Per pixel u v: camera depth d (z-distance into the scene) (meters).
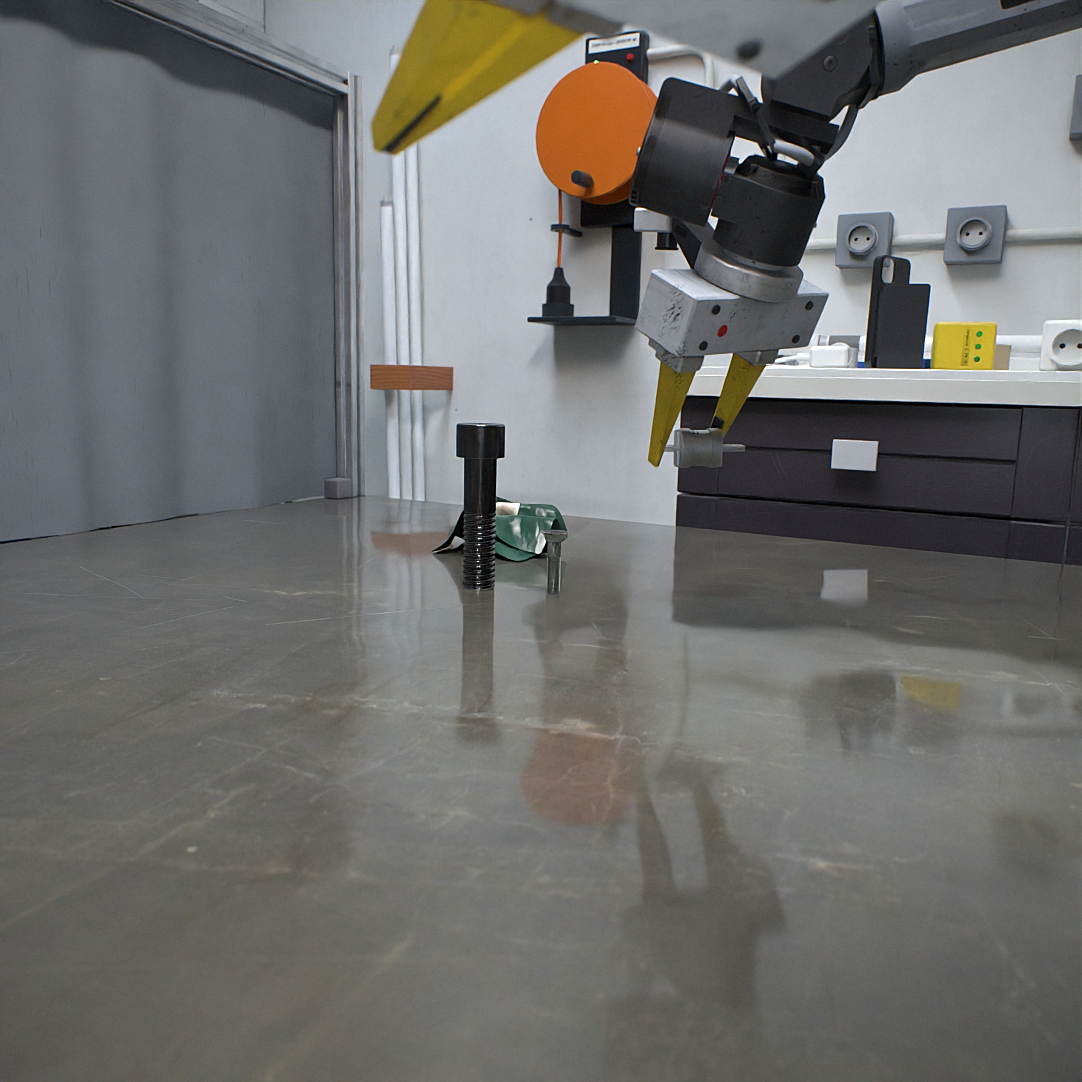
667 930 0.299
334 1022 0.253
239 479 1.201
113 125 1.002
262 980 0.270
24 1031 0.247
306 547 0.950
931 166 1.533
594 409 1.869
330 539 0.999
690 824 0.372
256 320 1.199
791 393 1.242
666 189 0.576
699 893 0.321
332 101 1.290
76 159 0.974
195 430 1.148
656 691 0.531
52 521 0.982
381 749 0.439
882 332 1.226
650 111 1.621
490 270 1.937
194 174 1.107
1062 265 1.466
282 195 1.224
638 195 0.586
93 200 0.995
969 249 1.483
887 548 1.025
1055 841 0.365
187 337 1.125
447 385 1.996
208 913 0.303
